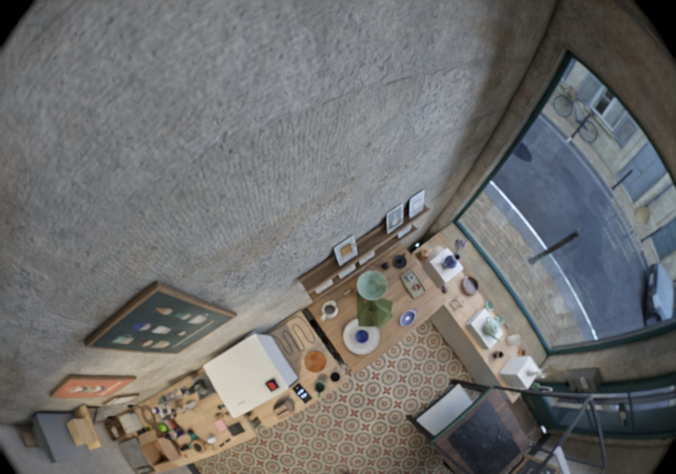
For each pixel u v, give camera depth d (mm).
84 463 508
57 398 412
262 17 203
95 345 427
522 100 827
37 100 71
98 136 183
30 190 126
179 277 538
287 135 415
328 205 730
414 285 1778
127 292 430
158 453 1067
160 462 1006
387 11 271
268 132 384
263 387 1152
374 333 1644
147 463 984
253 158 411
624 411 513
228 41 209
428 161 908
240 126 338
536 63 619
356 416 2032
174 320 643
